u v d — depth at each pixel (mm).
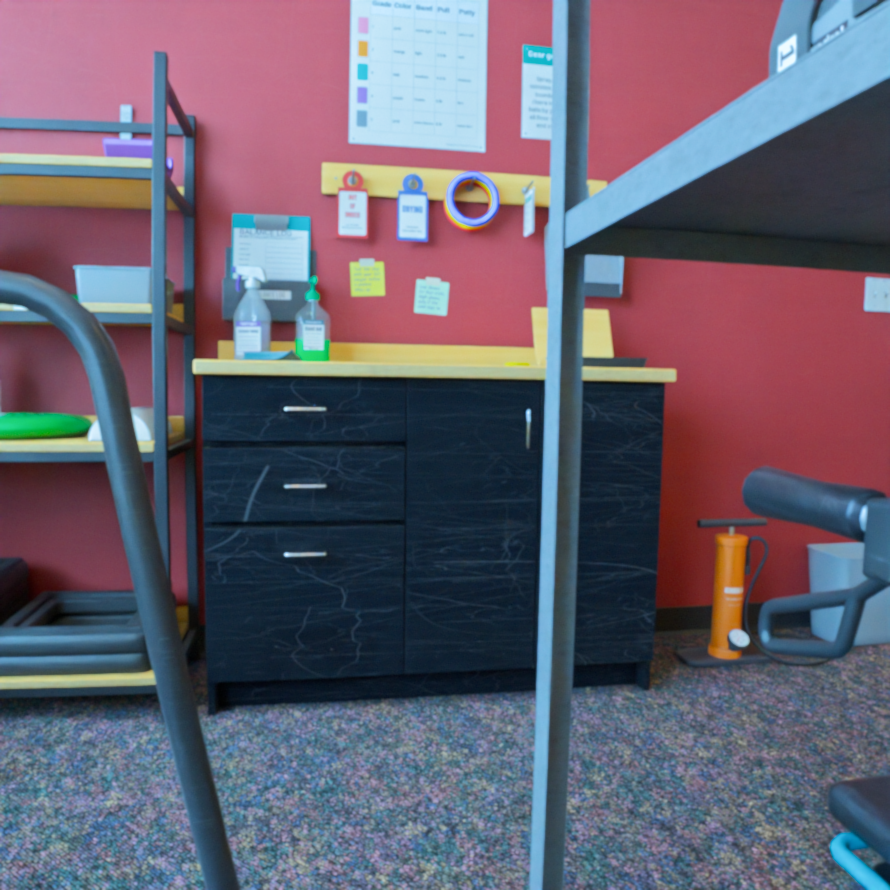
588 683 2091
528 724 1855
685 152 432
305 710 1913
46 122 2057
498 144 2305
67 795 1472
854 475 2624
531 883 724
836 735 1789
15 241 2089
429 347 2294
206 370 1746
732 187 538
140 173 1706
